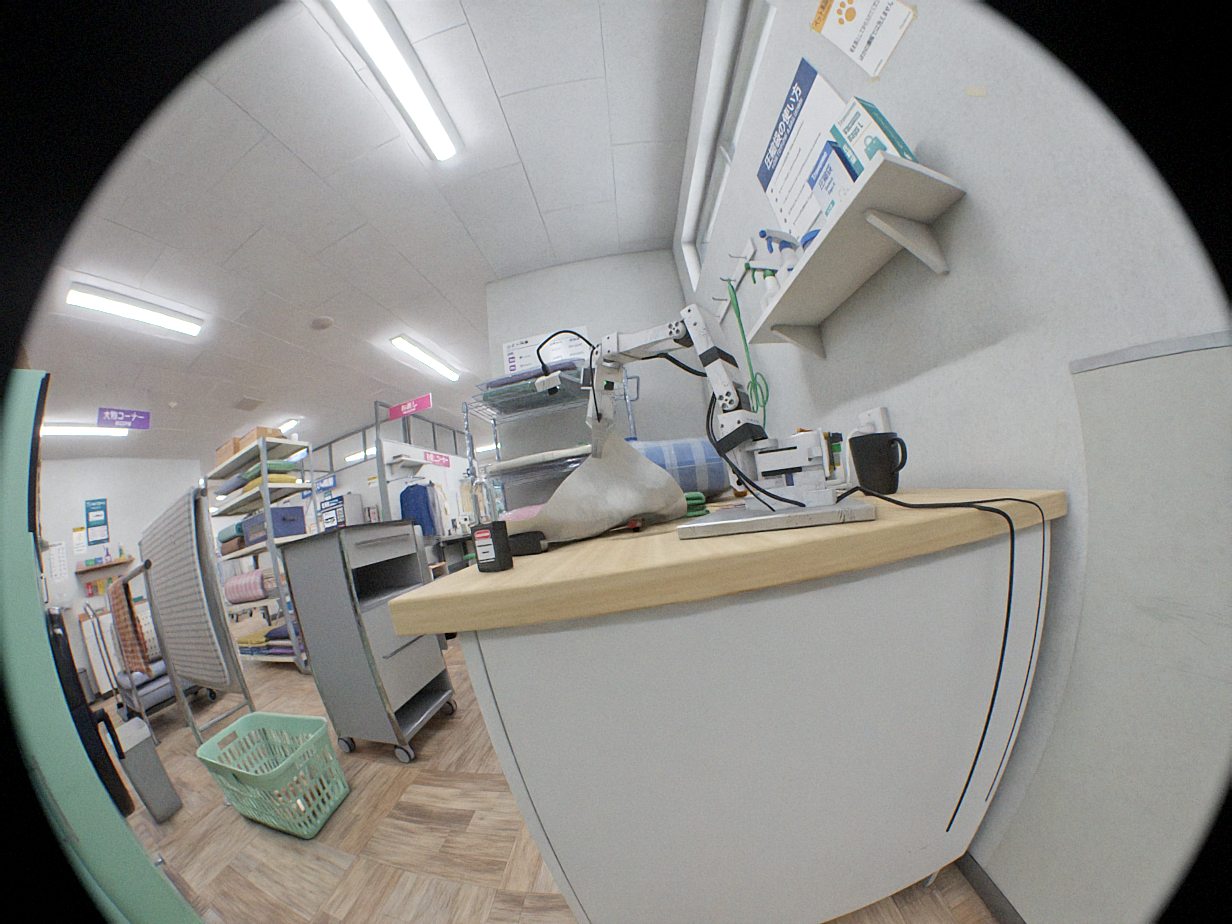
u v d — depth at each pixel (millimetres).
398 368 3123
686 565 254
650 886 321
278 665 2121
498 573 326
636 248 2125
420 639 1314
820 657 282
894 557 251
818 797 302
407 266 1701
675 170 1350
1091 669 194
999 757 303
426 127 697
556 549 462
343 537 963
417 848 669
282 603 1911
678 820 305
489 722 296
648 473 571
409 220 1302
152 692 767
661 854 313
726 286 1373
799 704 288
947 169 209
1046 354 220
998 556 269
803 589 276
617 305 2225
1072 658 233
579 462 2042
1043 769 240
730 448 389
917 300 430
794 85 345
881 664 283
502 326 2249
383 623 1109
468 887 565
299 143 434
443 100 607
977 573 272
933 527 248
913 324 465
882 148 235
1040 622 278
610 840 310
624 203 1620
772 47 283
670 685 286
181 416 1672
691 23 371
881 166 228
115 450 1088
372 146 692
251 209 584
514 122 863
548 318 2241
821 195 433
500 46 409
